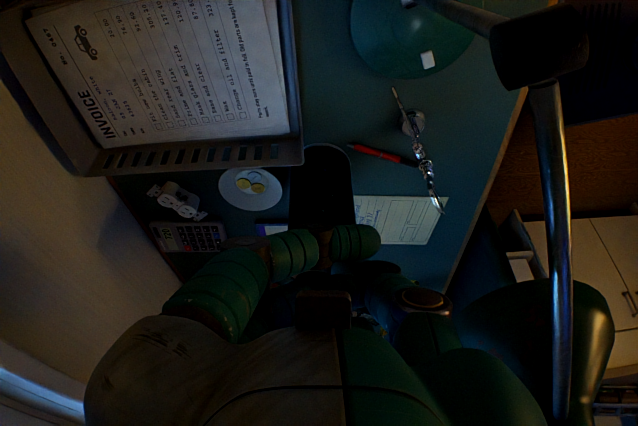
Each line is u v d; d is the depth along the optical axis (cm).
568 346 16.5
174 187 60.6
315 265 22.4
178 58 42.1
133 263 68.9
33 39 39.5
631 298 132.7
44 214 46.5
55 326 47.0
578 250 154.8
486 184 61.3
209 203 65.3
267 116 48.8
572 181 160.3
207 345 9.5
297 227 22.9
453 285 95.9
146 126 50.0
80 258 53.6
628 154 145.5
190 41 40.4
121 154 53.5
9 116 40.5
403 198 63.8
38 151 45.7
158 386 8.2
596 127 135.2
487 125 51.4
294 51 42.0
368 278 24.1
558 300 15.1
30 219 43.9
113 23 38.2
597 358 22.0
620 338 126.7
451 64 44.1
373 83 46.5
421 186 61.6
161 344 8.9
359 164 57.7
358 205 65.3
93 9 36.8
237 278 15.0
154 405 8.1
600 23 77.5
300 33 41.4
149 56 41.7
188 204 61.4
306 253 21.0
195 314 11.6
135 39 39.9
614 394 88.9
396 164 57.7
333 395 6.5
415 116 48.6
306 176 50.3
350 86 46.9
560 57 9.4
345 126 51.9
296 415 6.1
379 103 48.9
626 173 154.8
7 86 39.9
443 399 9.1
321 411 6.1
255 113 48.4
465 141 53.8
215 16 38.2
